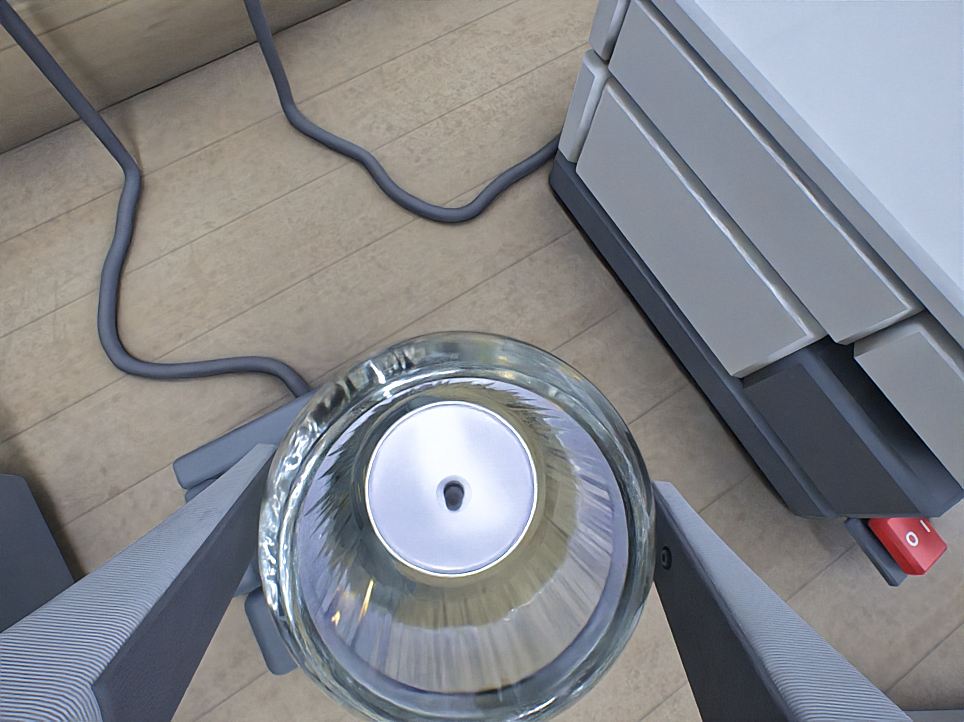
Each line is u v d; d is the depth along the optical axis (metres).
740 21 0.147
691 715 0.210
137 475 0.230
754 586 0.070
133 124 0.283
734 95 0.152
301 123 0.277
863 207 0.133
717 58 0.149
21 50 0.241
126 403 0.239
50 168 0.273
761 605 0.067
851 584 0.226
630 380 0.249
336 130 0.286
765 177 0.155
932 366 0.138
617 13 0.174
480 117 0.291
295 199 0.272
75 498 0.226
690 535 0.080
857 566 0.228
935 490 0.164
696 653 0.072
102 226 0.264
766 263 0.174
